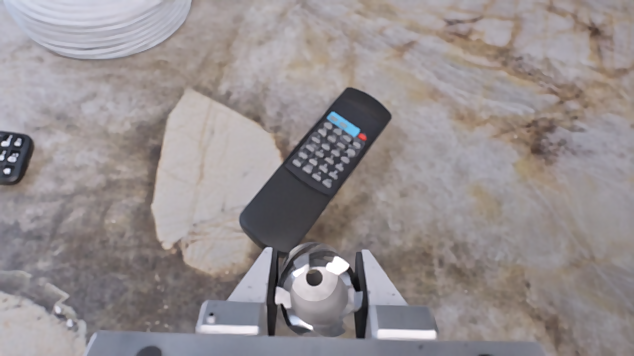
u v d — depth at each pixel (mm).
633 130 524
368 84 491
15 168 382
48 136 409
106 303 357
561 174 480
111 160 409
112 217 387
